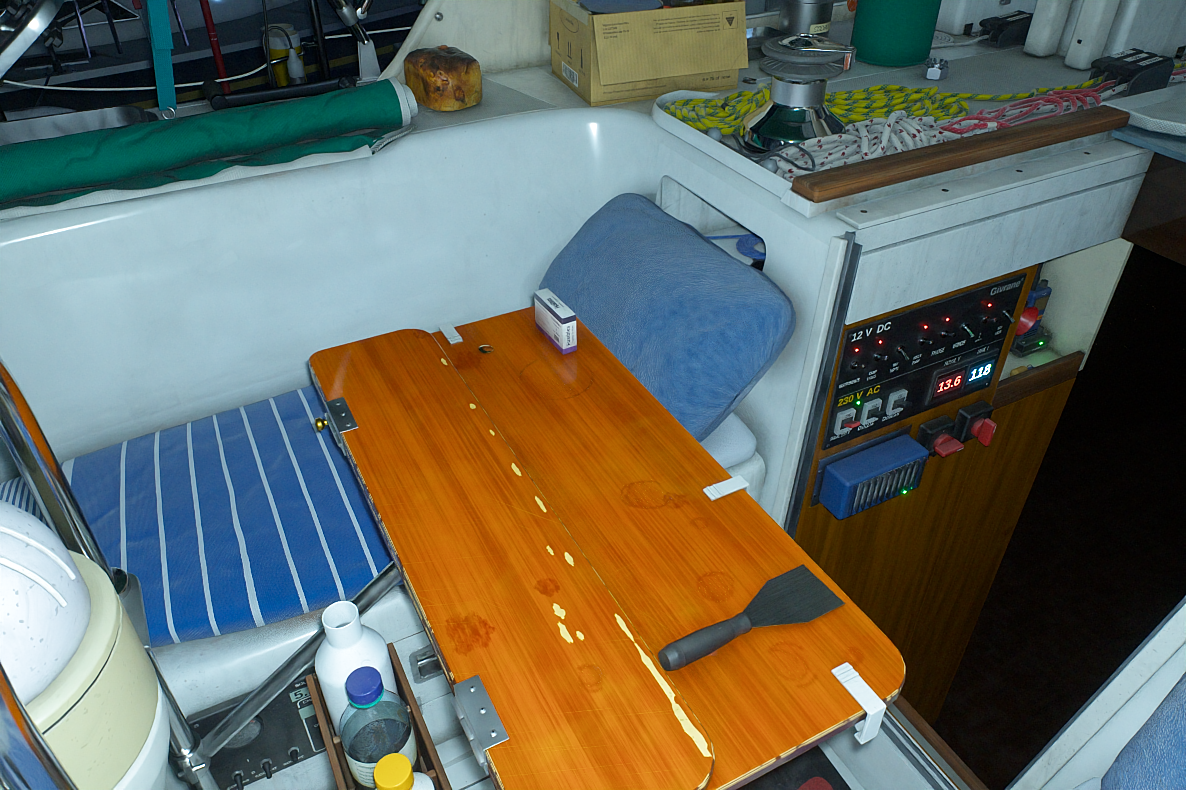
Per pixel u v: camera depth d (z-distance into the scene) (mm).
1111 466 3684
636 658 777
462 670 768
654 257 1453
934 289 1437
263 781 1302
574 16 1698
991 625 3013
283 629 1195
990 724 2706
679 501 968
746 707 758
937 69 1844
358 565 1226
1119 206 1568
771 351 1337
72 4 4212
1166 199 1530
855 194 1333
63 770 487
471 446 1017
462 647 787
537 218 1729
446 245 1657
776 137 1466
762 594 851
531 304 1775
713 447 1431
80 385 1406
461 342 1231
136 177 1405
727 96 1692
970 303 1552
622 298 1449
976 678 2840
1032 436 1965
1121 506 3488
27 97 3882
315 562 1222
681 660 771
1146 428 3891
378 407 1078
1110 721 1002
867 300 1368
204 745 962
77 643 587
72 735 572
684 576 880
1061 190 1459
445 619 813
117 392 1440
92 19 4265
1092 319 1838
